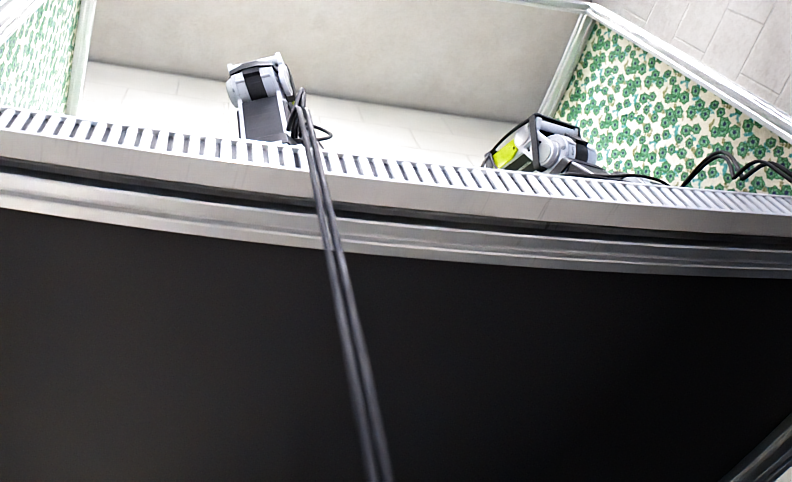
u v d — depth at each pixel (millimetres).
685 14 2399
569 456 744
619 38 1457
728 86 1055
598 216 555
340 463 744
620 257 568
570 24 3122
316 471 752
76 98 1676
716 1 2242
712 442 742
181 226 550
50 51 1338
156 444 734
